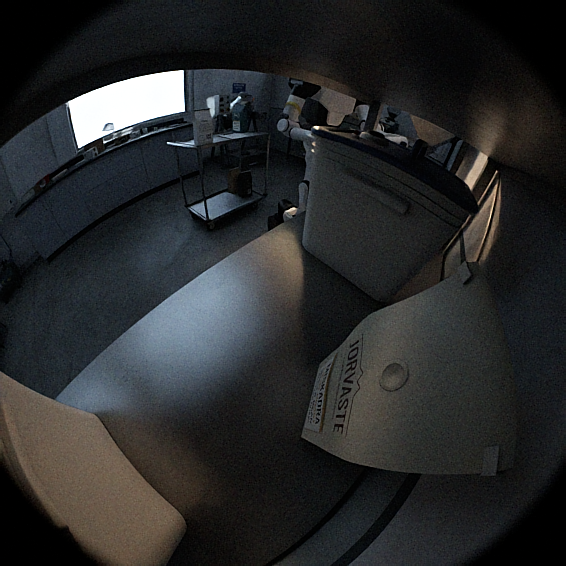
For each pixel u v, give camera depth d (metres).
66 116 0.691
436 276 0.456
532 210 0.127
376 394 0.103
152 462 0.162
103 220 1.885
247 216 2.080
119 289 1.333
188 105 2.106
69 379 0.783
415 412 0.075
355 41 0.063
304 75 0.213
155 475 0.150
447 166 1.889
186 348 0.279
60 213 1.224
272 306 0.345
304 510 0.150
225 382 0.258
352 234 0.322
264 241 0.446
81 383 0.195
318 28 0.053
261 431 0.222
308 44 0.088
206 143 1.245
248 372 0.272
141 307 1.275
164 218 1.959
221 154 2.591
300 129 0.809
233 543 0.101
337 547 0.080
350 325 0.338
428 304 0.109
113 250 1.589
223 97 1.807
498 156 0.188
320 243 0.392
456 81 0.054
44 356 0.777
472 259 0.324
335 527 0.119
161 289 1.397
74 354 0.909
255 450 0.204
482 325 0.066
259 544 0.105
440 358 0.083
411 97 0.182
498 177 0.266
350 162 0.241
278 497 0.162
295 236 0.470
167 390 0.234
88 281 1.320
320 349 0.306
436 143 0.762
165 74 1.430
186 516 0.119
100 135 1.410
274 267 0.401
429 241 0.228
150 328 0.287
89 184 1.398
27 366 0.628
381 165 0.212
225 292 0.351
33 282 1.130
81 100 0.766
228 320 0.319
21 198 0.735
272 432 0.222
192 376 0.255
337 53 0.100
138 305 1.280
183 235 1.801
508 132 0.066
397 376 0.098
